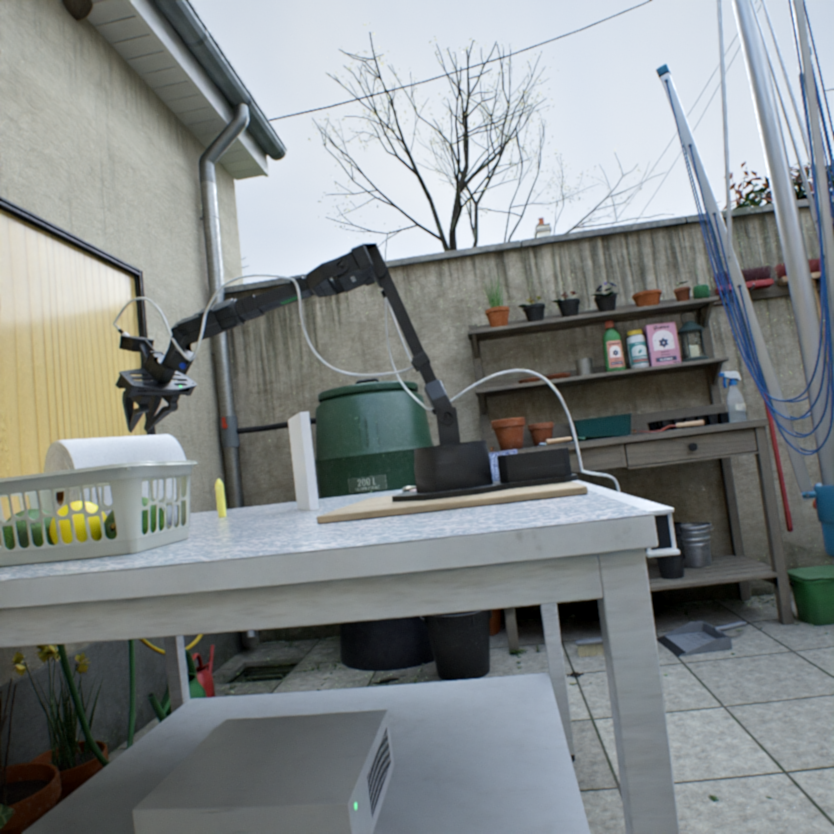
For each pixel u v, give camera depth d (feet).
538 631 9.302
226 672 9.052
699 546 9.047
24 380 4.456
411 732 4.561
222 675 8.876
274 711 5.293
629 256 10.179
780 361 9.788
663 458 8.366
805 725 5.295
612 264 10.204
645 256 10.148
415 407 8.986
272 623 1.875
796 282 4.168
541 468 3.169
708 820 4.174
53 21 7.097
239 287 10.849
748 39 4.306
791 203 4.183
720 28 4.438
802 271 4.147
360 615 1.844
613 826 4.269
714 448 8.294
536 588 1.786
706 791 4.531
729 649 7.436
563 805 3.355
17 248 4.534
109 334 5.613
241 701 5.628
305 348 10.734
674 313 9.831
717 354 9.913
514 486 3.135
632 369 9.383
